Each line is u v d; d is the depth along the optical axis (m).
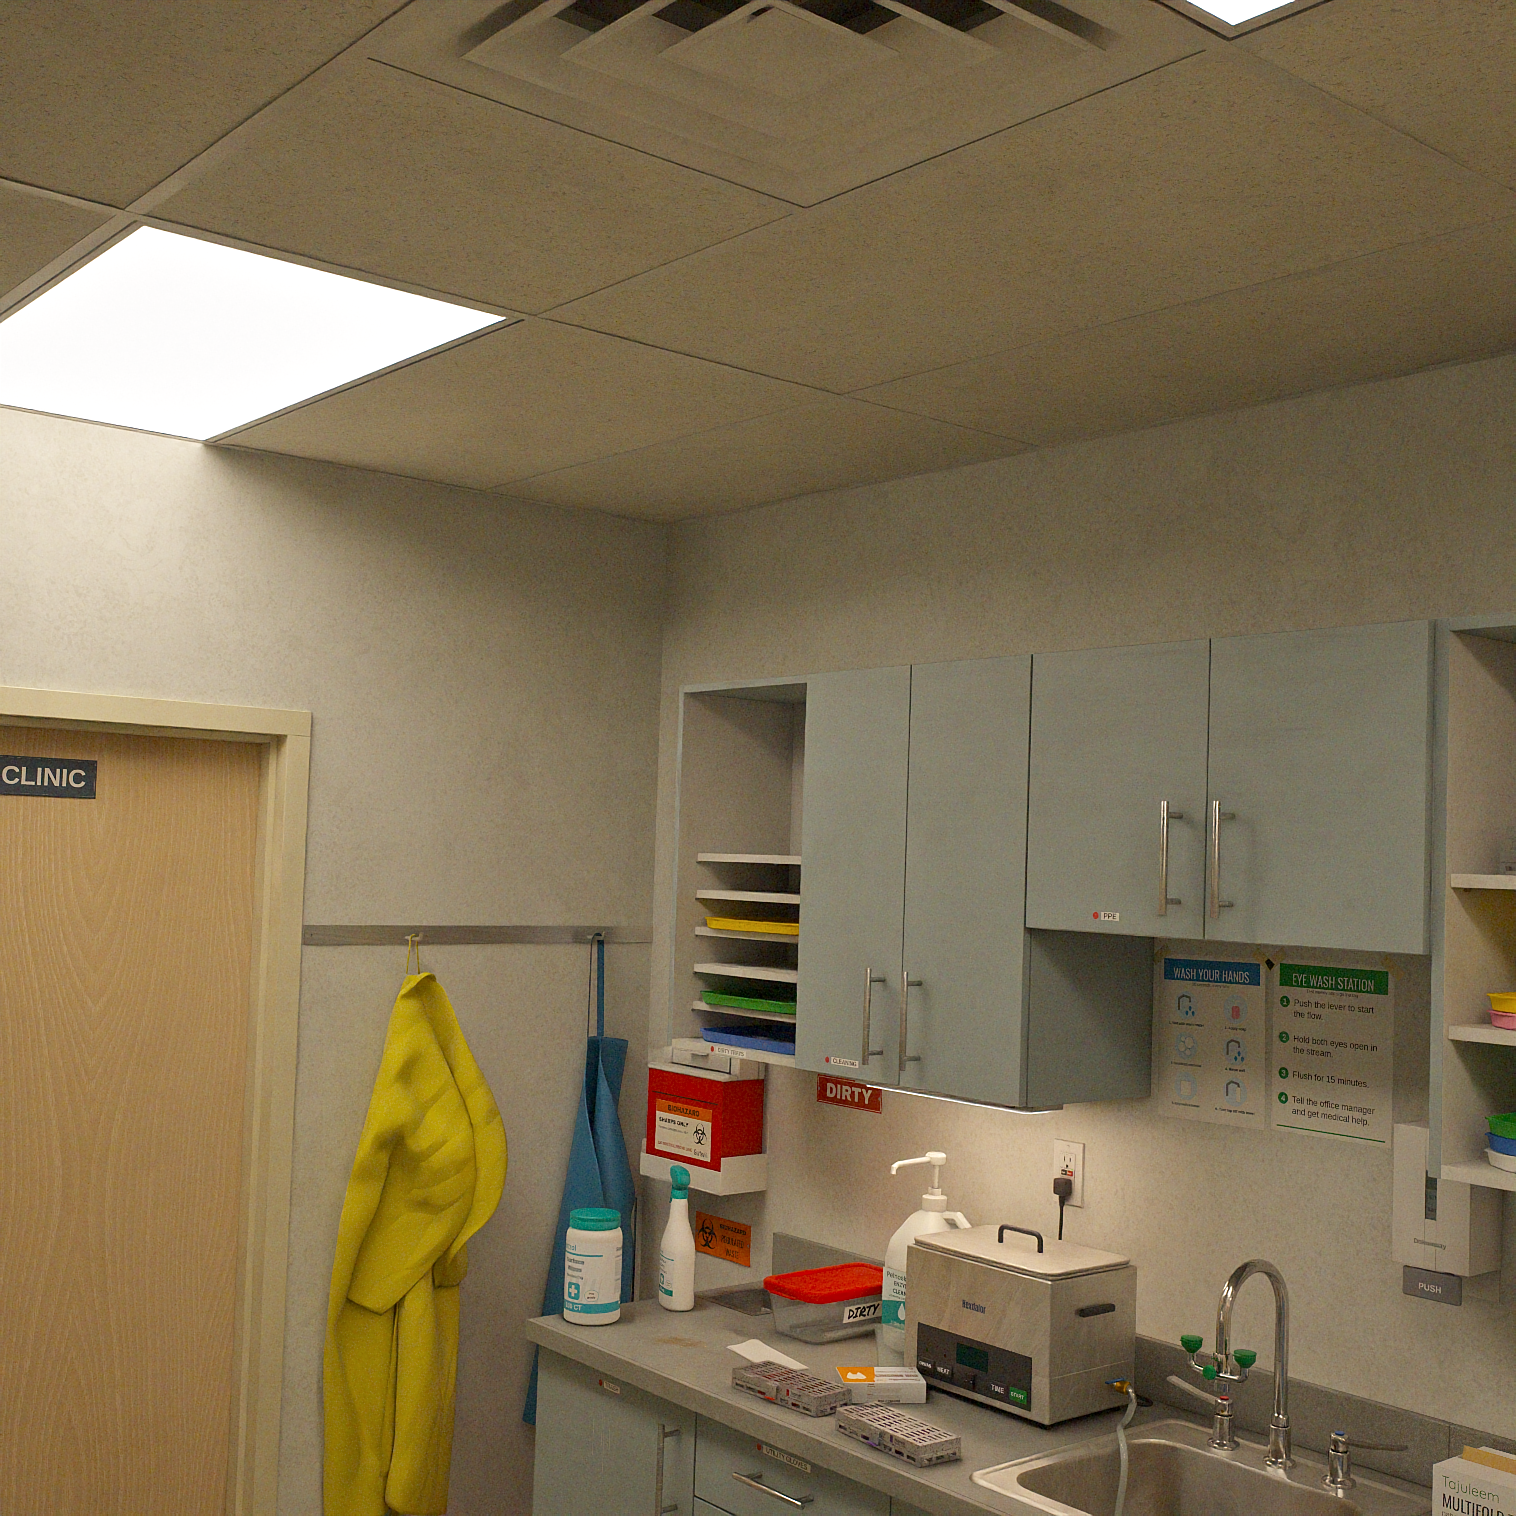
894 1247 3.290
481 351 2.829
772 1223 3.840
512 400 3.132
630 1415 3.189
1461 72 1.739
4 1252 3.365
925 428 3.233
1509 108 1.817
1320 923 2.464
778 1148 3.838
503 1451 3.955
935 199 2.118
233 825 3.664
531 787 4.023
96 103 1.923
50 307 2.680
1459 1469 2.451
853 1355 3.239
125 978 3.517
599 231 2.266
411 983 3.744
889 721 3.152
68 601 3.372
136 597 3.454
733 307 2.562
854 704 3.225
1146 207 2.121
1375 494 2.813
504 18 1.778
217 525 3.561
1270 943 2.524
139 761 3.541
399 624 3.817
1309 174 2.004
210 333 2.789
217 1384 3.627
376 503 3.786
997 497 3.443
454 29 1.719
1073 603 3.281
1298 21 1.642
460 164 2.059
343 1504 3.634
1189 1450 2.781
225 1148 3.644
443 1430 3.721
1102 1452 2.756
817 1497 2.799
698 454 3.506
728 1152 3.805
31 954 3.403
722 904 3.712
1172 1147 3.045
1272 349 2.678
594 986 4.126
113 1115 3.499
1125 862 2.731
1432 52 1.699
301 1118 3.659
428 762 3.857
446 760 3.885
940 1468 2.650
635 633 4.213
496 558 3.973
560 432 3.359
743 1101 3.833
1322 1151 2.823
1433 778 2.366
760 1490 2.839
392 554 3.808
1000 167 2.015
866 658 3.706
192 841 3.608
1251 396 2.944
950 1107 3.452
